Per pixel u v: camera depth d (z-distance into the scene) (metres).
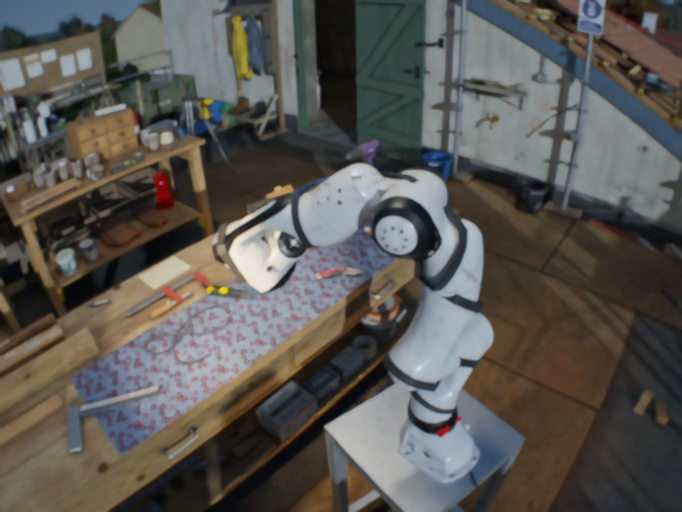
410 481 0.990
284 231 0.864
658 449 1.697
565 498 1.576
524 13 3.320
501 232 3.458
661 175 3.064
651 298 2.667
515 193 4.080
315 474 1.789
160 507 1.385
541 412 1.995
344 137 5.450
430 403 0.950
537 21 3.268
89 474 0.881
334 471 1.238
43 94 5.185
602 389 2.066
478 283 0.790
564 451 1.780
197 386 1.162
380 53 4.271
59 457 0.908
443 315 0.807
